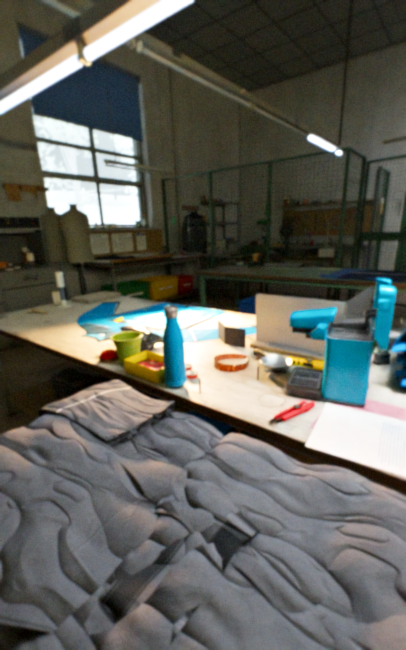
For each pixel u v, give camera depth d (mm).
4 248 3821
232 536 350
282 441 786
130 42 1761
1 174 3823
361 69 5668
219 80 2344
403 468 657
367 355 832
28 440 514
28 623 289
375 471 661
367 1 4267
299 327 921
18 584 316
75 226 3754
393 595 306
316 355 1198
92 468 456
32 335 1630
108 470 457
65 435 510
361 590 313
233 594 299
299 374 1036
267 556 339
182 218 6183
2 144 3780
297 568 329
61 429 527
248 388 1011
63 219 3683
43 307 2264
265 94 6754
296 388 941
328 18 4588
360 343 829
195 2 4176
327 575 327
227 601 292
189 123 5899
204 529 359
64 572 331
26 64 1106
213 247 5506
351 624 290
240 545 341
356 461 683
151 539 356
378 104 5655
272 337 1325
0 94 1279
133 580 321
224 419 887
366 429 783
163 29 4709
